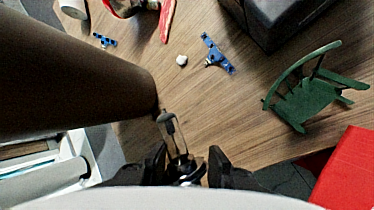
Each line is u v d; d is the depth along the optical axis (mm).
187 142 379
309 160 464
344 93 240
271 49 246
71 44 232
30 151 2135
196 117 363
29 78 183
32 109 198
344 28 239
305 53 258
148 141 447
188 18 360
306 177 875
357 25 234
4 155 1993
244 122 308
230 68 304
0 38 169
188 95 371
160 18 389
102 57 275
